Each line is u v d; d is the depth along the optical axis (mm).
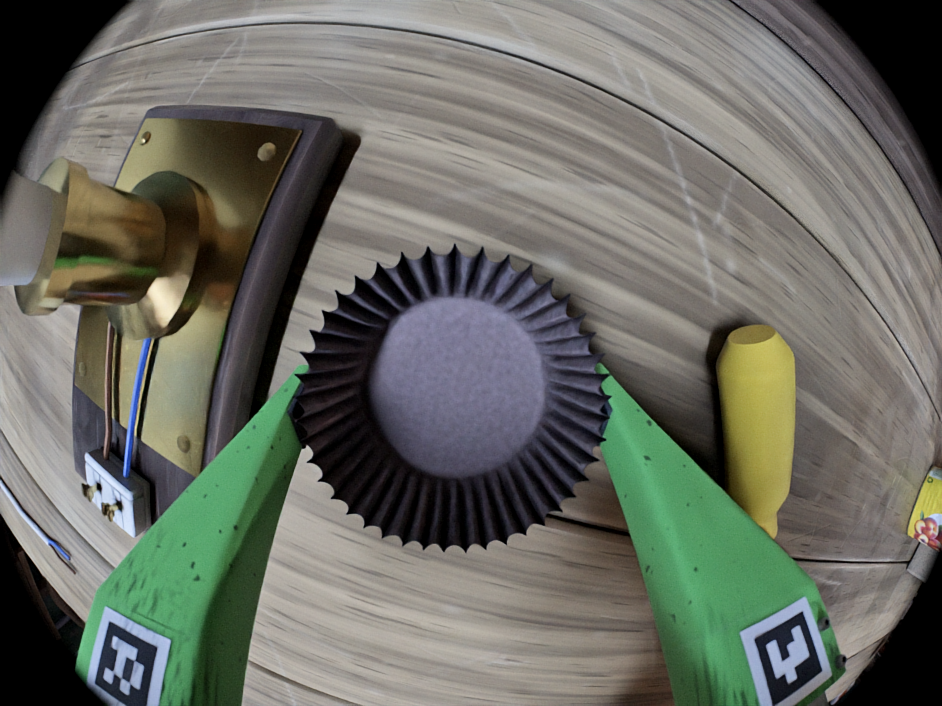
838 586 133
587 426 83
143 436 89
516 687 124
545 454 96
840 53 66
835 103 96
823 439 116
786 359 76
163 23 81
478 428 109
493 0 92
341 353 88
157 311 78
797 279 108
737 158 101
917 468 128
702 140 102
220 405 90
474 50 96
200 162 80
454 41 96
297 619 117
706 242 105
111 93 85
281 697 125
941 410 125
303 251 102
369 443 101
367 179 100
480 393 108
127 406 87
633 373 109
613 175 102
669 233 105
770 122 99
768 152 101
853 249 106
